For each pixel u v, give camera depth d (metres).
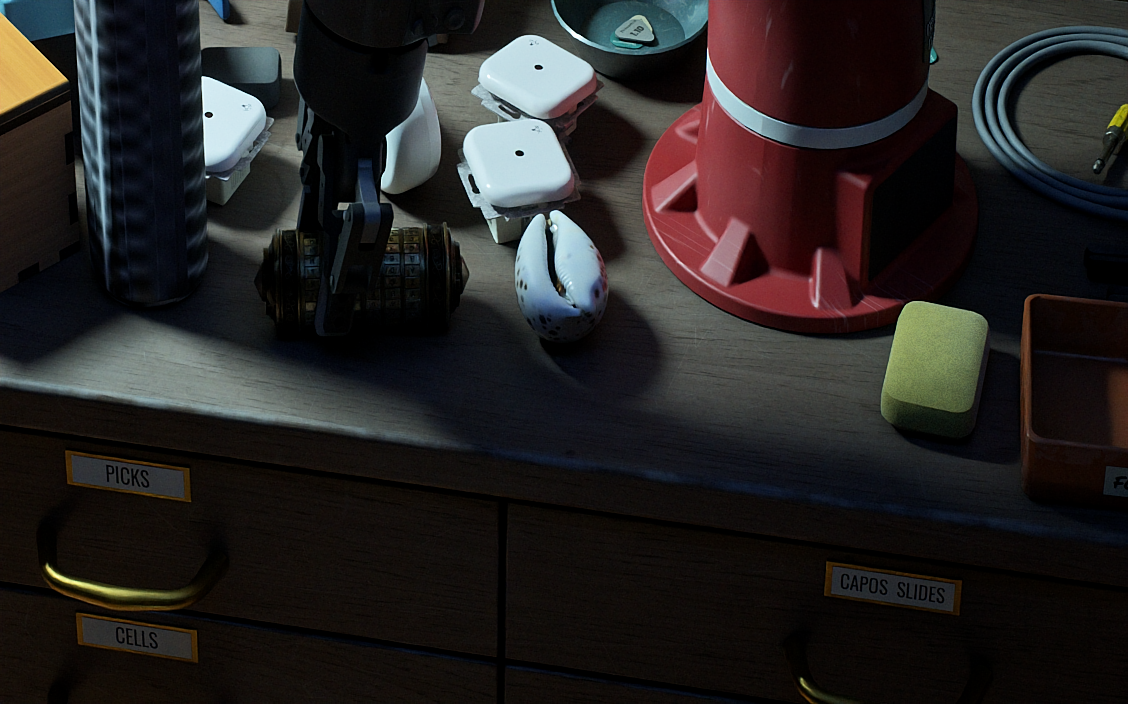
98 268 1.937
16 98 1.907
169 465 1.897
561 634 1.892
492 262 1.959
